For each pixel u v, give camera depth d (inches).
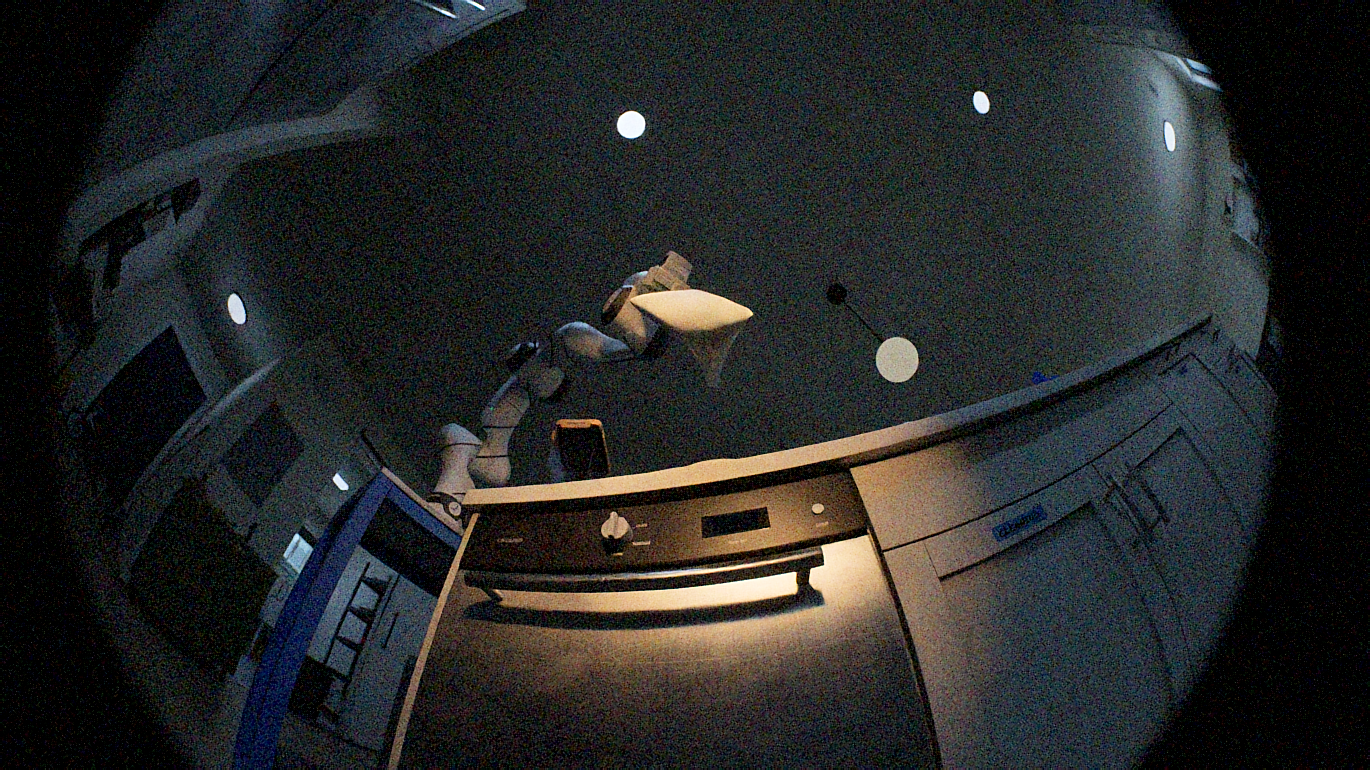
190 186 32.08
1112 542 8.63
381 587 109.07
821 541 16.39
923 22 43.18
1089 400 15.97
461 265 76.26
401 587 88.85
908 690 9.06
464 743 9.90
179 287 67.62
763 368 88.67
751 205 69.06
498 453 41.27
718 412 95.89
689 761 9.14
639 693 12.06
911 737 7.34
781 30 49.75
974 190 61.74
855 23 46.69
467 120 59.44
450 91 55.65
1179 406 9.68
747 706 10.74
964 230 67.12
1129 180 45.24
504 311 82.29
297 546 121.67
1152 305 65.24
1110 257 61.43
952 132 55.73
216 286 74.23
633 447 103.03
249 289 76.34
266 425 59.34
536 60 53.84
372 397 97.73
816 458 20.09
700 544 17.92
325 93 26.59
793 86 55.83
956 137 56.14
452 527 26.82
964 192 62.44
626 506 22.13
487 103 57.90
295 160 57.78
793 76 54.73
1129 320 71.32
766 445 101.73
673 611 15.23
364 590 116.19
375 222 69.63
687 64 54.85
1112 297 68.35
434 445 106.85
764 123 60.29
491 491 23.74
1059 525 11.55
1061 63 35.94
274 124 24.44
